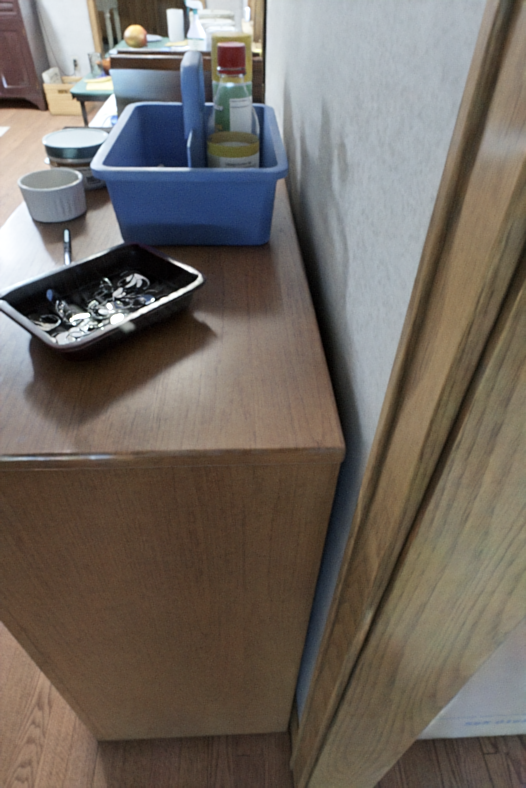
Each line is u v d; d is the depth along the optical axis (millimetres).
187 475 440
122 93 1004
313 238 691
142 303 565
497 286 194
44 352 495
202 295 581
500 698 858
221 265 636
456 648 441
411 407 274
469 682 790
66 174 750
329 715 587
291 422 430
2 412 432
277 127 738
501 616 398
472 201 200
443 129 257
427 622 399
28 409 435
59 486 442
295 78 859
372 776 821
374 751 699
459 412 244
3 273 610
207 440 412
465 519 297
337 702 554
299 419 433
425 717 591
